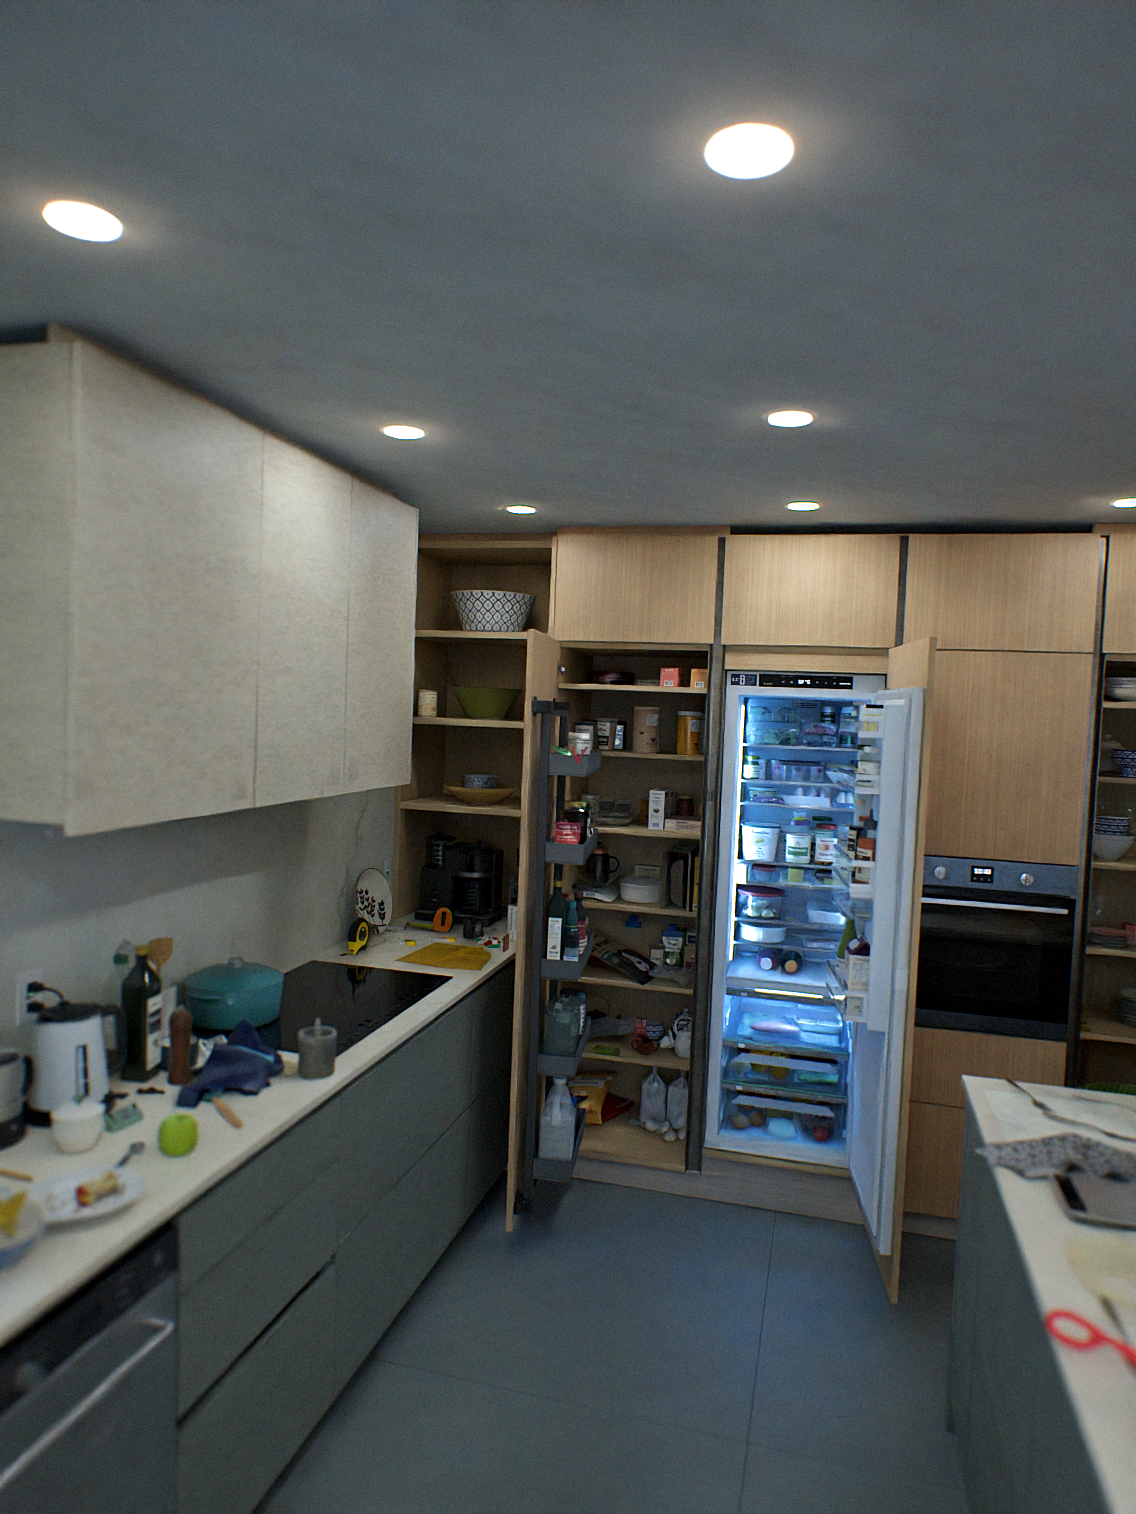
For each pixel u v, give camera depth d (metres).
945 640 3.338
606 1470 2.344
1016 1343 1.758
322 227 1.408
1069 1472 1.370
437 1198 3.000
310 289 1.626
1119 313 1.590
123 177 1.290
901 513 3.209
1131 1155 2.075
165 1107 2.131
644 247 1.431
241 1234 1.970
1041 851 3.287
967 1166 2.425
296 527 2.530
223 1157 1.912
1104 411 2.087
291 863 3.273
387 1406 2.529
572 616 3.668
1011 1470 1.744
